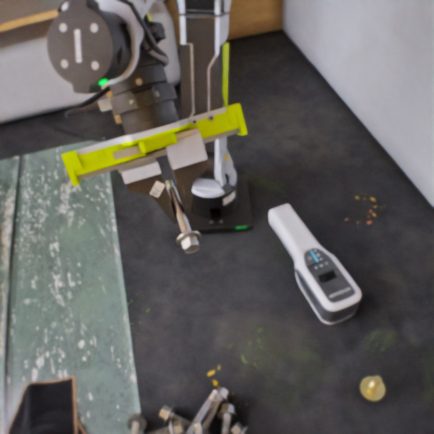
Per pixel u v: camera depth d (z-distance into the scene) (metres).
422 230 0.779
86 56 0.337
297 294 0.709
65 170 0.968
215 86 0.645
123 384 0.629
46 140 1.053
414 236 0.771
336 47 1.037
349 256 0.753
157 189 0.434
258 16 1.310
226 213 0.813
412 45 0.750
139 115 0.404
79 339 0.683
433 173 0.788
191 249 0.439
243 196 0.850
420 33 0.717
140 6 0.353
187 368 0.639
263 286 0.724
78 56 0.338
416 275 0.717
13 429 0.581
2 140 1.069
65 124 1.092
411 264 0.732
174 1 1.214
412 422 0.561
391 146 0.906
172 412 0.582
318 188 0.871
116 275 0.762
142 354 0.660
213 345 0.660
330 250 0.765
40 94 1.072
